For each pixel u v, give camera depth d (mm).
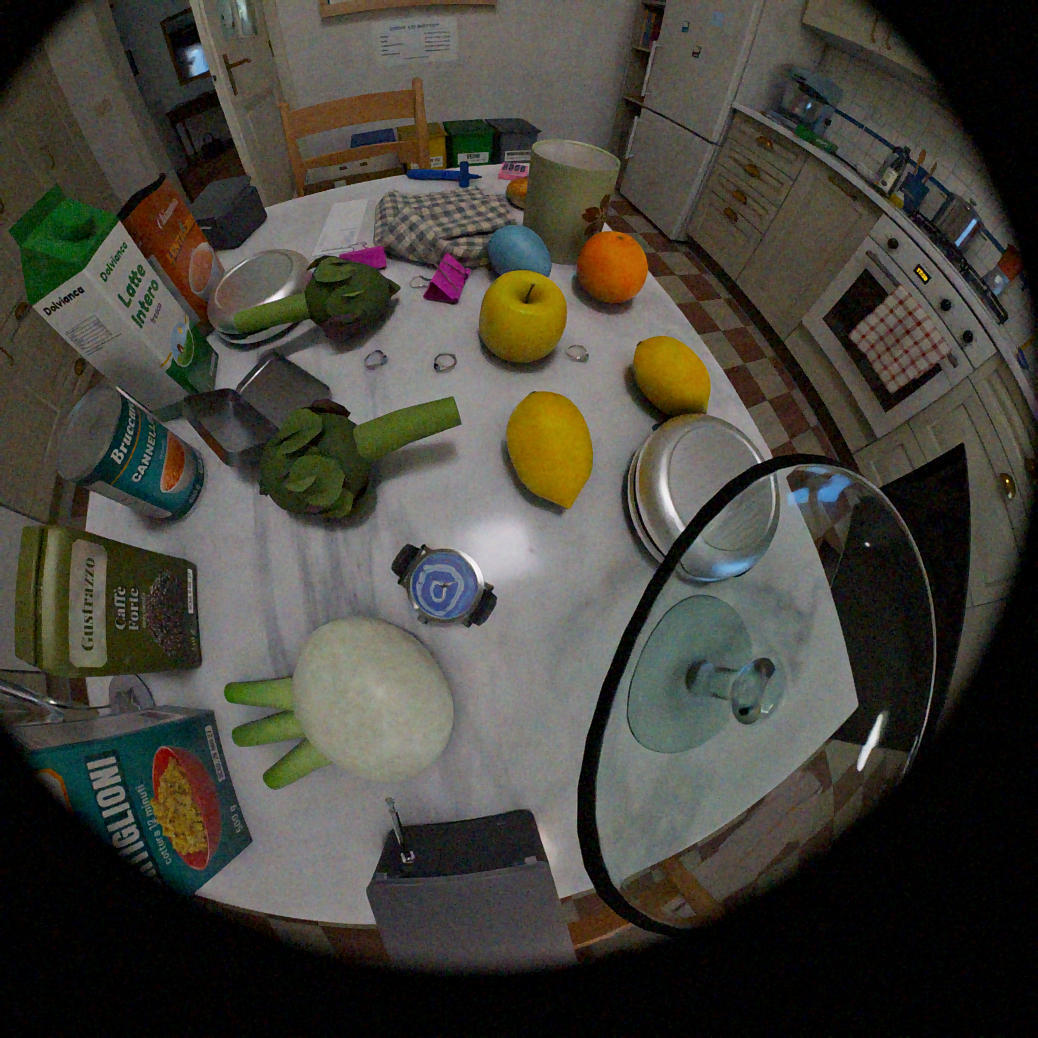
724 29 704
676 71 1079
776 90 841
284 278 310
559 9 1126
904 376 600
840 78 600
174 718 122
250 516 234
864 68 452
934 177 427
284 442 189
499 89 1557
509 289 265
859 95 566
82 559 107
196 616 189
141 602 140
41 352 804
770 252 1132
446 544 230
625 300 327
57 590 85
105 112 815
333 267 272
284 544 225
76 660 76
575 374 302
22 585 73
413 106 605
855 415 887
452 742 161
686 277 1565
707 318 1413
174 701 151
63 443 146
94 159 976
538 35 1271
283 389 293
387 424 210
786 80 781
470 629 201
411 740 119
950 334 424
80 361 1042
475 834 111
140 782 65
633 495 227
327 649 145
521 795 139
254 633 190
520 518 239
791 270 1054
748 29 612
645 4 1032
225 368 307
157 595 156
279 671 178
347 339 306
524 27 1221
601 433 273
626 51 1363
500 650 194
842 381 930
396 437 210
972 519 360
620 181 2071
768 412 1156
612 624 199
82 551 109
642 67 1421
